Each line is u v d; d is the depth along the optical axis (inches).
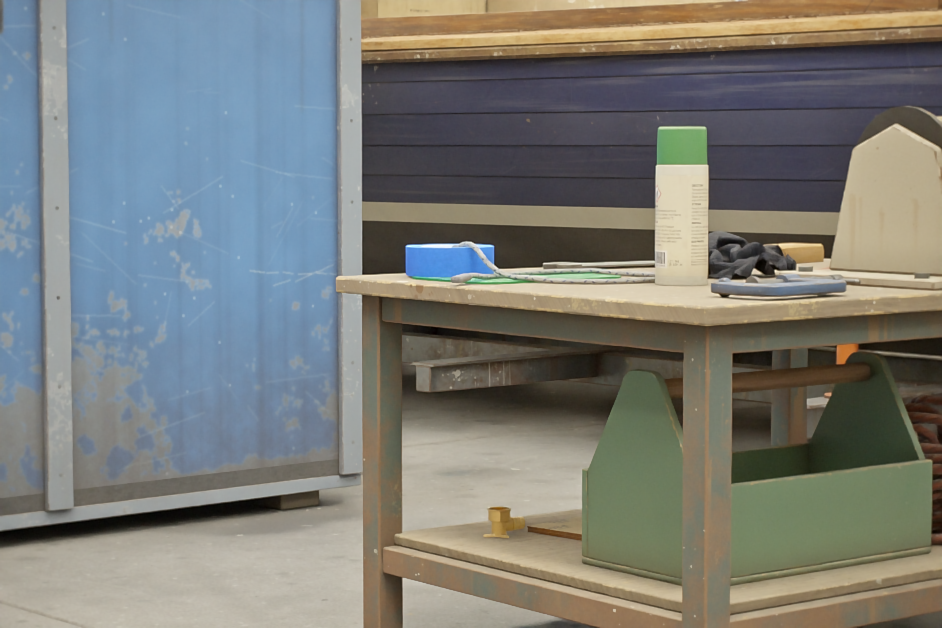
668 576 106.33
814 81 165.63
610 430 109.09
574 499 170.69
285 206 162.68
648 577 107.45
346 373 166.59
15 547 150.55
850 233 114.70
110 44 152.27
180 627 125.50
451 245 120.09
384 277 118.38
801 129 167.96
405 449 198.86
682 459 105.13
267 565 144.00
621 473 108.60
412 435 208.45
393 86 194.50
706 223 111.36
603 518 109.81
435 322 114.61
